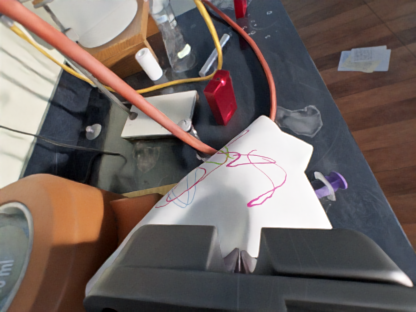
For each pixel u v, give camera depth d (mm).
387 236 240
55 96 518
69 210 166
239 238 136
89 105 615
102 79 131
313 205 186
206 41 536
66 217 162
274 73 407
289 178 192
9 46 452
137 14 512
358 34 1401
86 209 181
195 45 547
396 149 1028
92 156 506
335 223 264
